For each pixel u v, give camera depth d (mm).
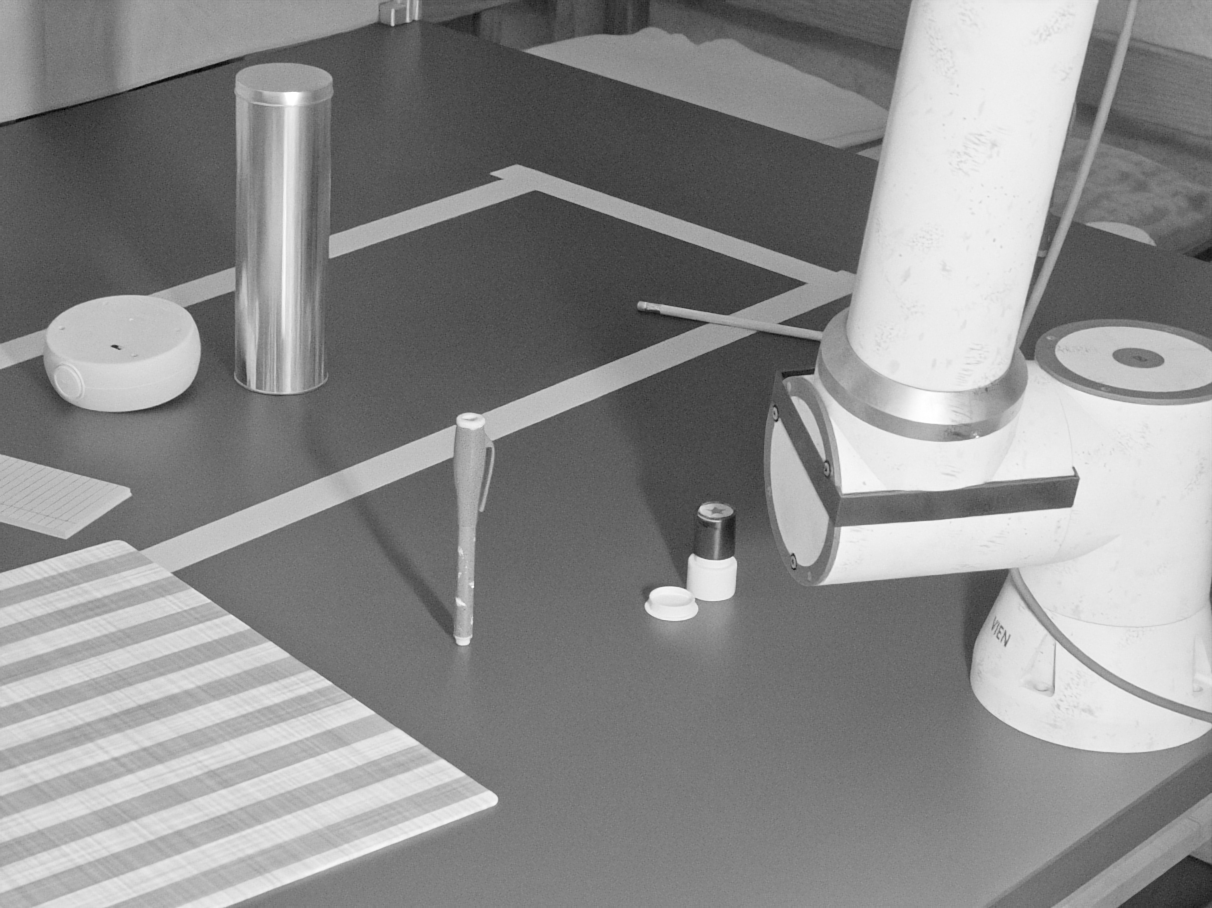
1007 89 1566
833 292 2442
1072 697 1801
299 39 2959
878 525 1714
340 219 2535
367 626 1902
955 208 1611
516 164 2677
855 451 1706
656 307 2380
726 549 1944
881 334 1675
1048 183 1625
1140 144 3859
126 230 2489
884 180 1639
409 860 1664
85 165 2622
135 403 2164
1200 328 2413
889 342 1673
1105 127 3885
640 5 4258
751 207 2609
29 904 1603
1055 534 1753
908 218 1628
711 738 1798
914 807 1739
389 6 3019
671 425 2196
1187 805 1813
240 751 1754
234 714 1791
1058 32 1552
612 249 2503
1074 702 1801
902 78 1605
